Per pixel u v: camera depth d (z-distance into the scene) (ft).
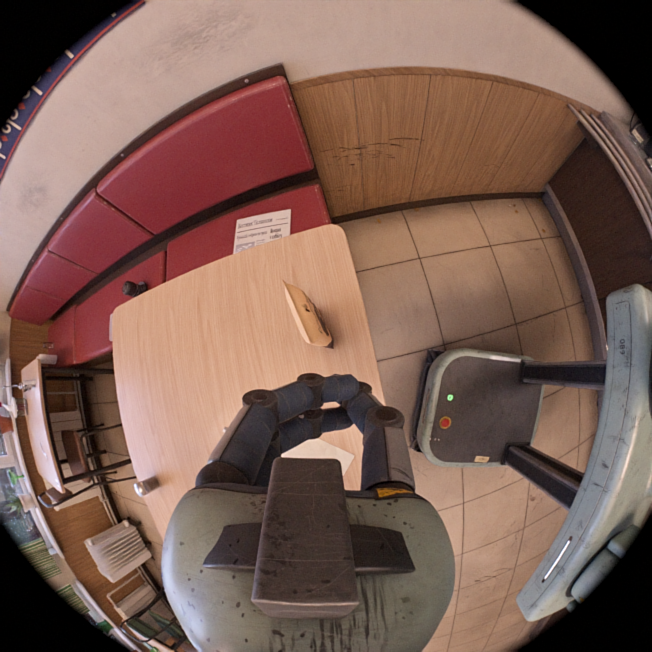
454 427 2.597
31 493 1.689
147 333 1.659
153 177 1.799
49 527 1.698
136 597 2.451
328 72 1.362
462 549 2.860
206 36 0.730
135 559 3.087
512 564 2.437
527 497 2.782
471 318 3.530
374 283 3.884
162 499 1.459
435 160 2.693
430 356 3.304
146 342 1.651
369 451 0.316
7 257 1.417
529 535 2.537
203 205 2.465
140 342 1.665
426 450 2.628
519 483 2.895
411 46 1.035
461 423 2.586
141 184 1.808
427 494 3.243
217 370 1.498
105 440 4.602
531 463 1.773
